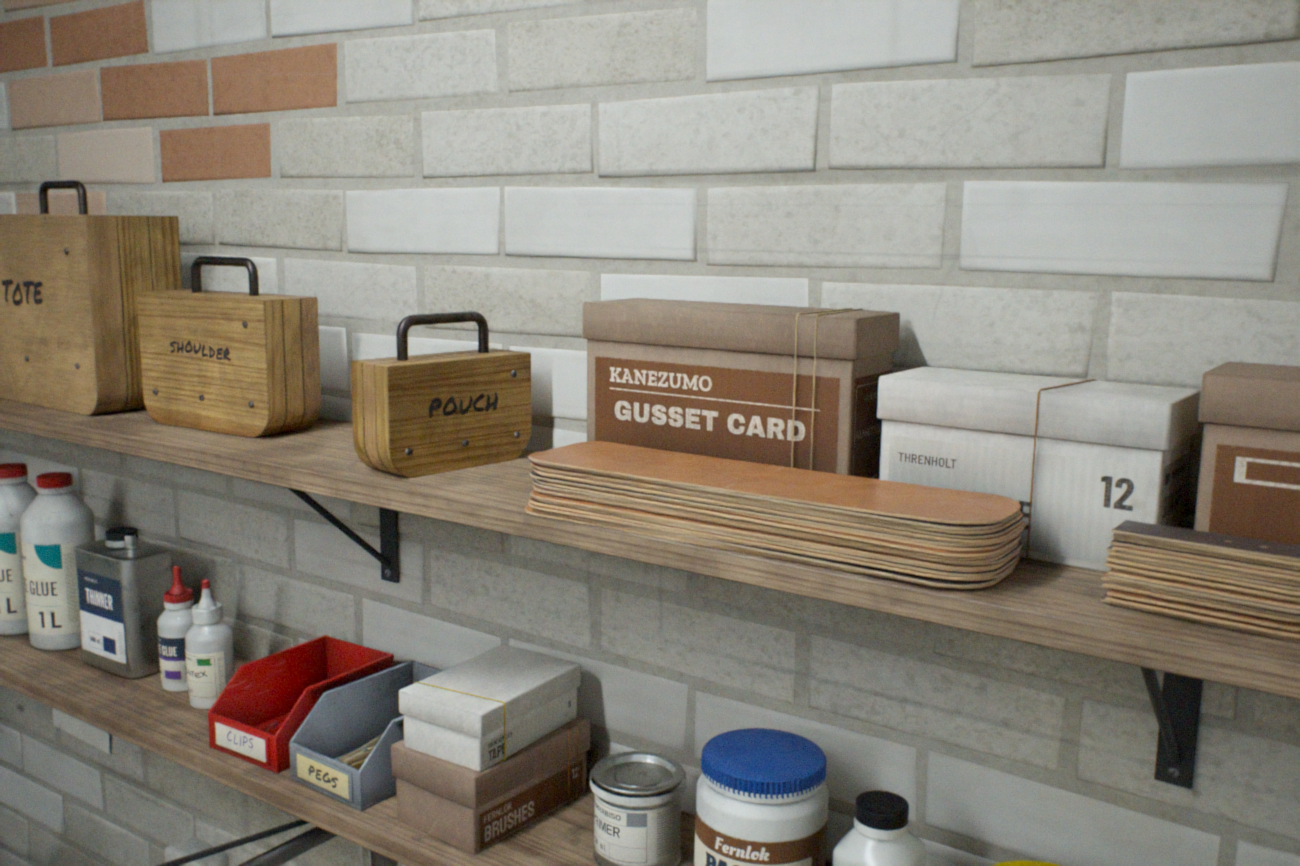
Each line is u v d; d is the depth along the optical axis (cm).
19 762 187.1
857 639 98.9
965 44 87.0
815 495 78.7
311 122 128.4
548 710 109.5
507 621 121.5
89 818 176.8
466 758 102.9
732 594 105.1
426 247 120.9
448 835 104.6
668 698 111.0
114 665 141.8
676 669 110.0
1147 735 86.0
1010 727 92.0
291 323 119.7
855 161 92.9
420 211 120.7
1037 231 85.6
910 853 85.2
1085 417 76.2
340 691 119.8
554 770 110.2
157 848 167.2
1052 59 83.5
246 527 144.7
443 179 118.6
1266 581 64.7
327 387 132.9
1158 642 65.1
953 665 94.2
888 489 80.8
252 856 153.4
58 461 168.5
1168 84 79.4
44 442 169.8
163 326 125.3
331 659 134.7
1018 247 86.5
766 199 97.9
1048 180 85.0
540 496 89.7
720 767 91.4
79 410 133.1
